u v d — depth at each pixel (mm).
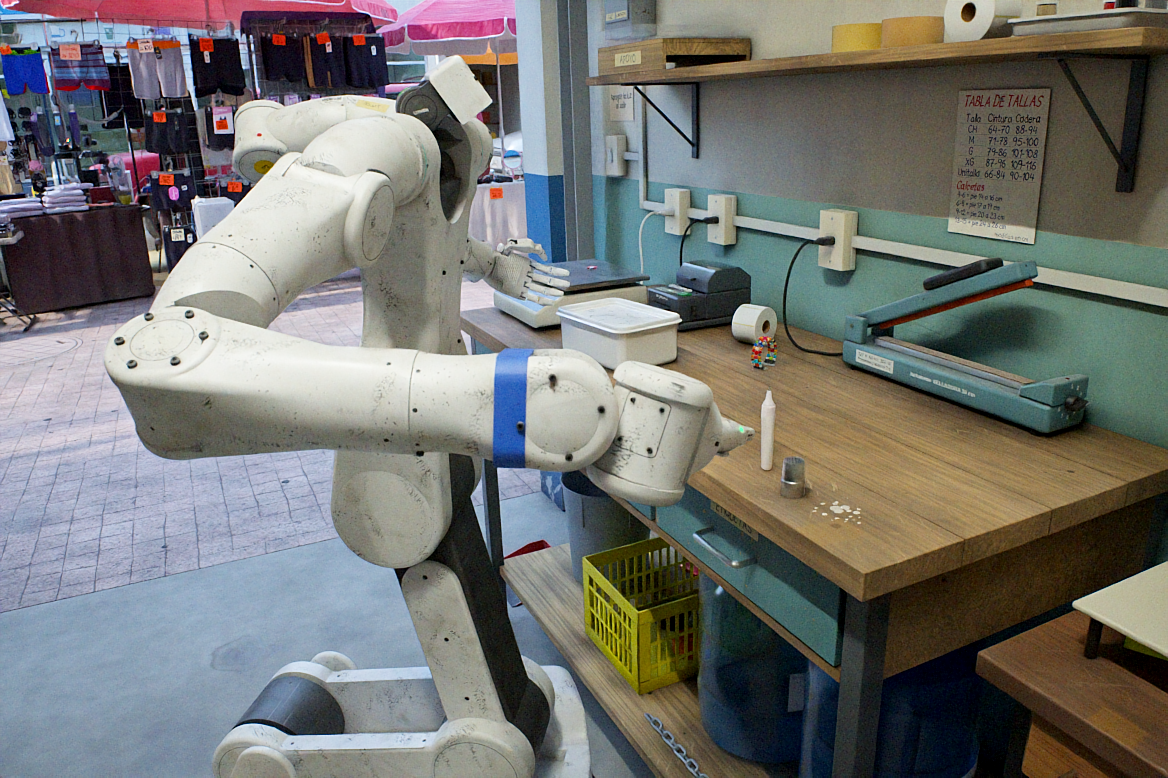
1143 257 1151
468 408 616
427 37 7098
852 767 1004
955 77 1382
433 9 7205
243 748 1277
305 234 769
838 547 939
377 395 618
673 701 1749
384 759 1235
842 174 1659
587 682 1832
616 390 647
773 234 1885
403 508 1096
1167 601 901
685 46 1768
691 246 2196
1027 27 1056
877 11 1507
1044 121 1248
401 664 2201
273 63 6391
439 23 7045
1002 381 1280
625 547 1971
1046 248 1285
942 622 1001
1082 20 988
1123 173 1149
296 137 1191
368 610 2448
